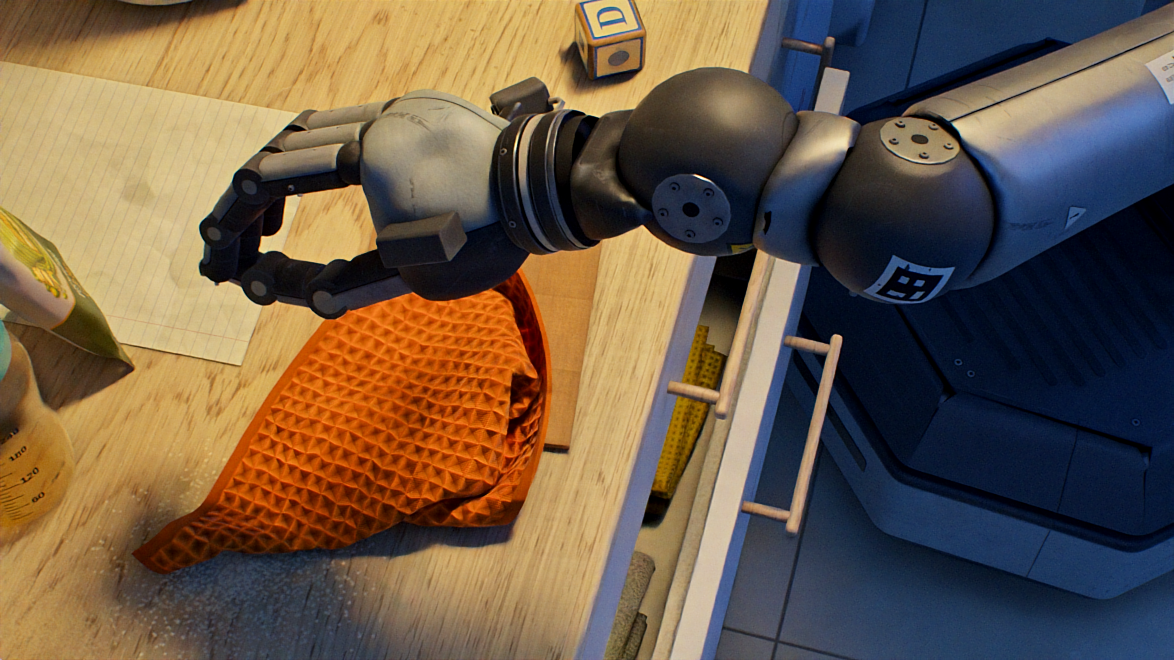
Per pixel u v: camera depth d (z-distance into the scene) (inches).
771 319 48.67
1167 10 31.94
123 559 37.18
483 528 37.58
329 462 37.50
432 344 38.87
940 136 29.20
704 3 44.58
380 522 36.91
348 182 31.51
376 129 31.25
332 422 37.78
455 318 39.14
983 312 67.71
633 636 53.38
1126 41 31.05
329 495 37.33
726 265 60.31
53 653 36.17
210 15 44.28
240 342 39.69
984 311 67.80
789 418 77.12
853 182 28.85
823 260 29.85
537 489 38.02
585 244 31.53
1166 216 69.14
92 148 42.24
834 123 29.46
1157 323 67.59
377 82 43.30
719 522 45.71
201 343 39.67
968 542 70.24
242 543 36.49
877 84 85.99
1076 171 29.69
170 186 41.72
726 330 59.74
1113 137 30.02
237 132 42.50
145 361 39.48
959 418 66.34
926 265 28.84
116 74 43.37
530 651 36.26
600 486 38.07
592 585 36.97
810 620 72.60
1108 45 30.99
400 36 44.00
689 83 29.55
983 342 67.14
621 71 43.29
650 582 55.31
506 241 31.50
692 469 57.21
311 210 41.47
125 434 38.60
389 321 39.43
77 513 37.68
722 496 46.07
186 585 36.90
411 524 37.61
